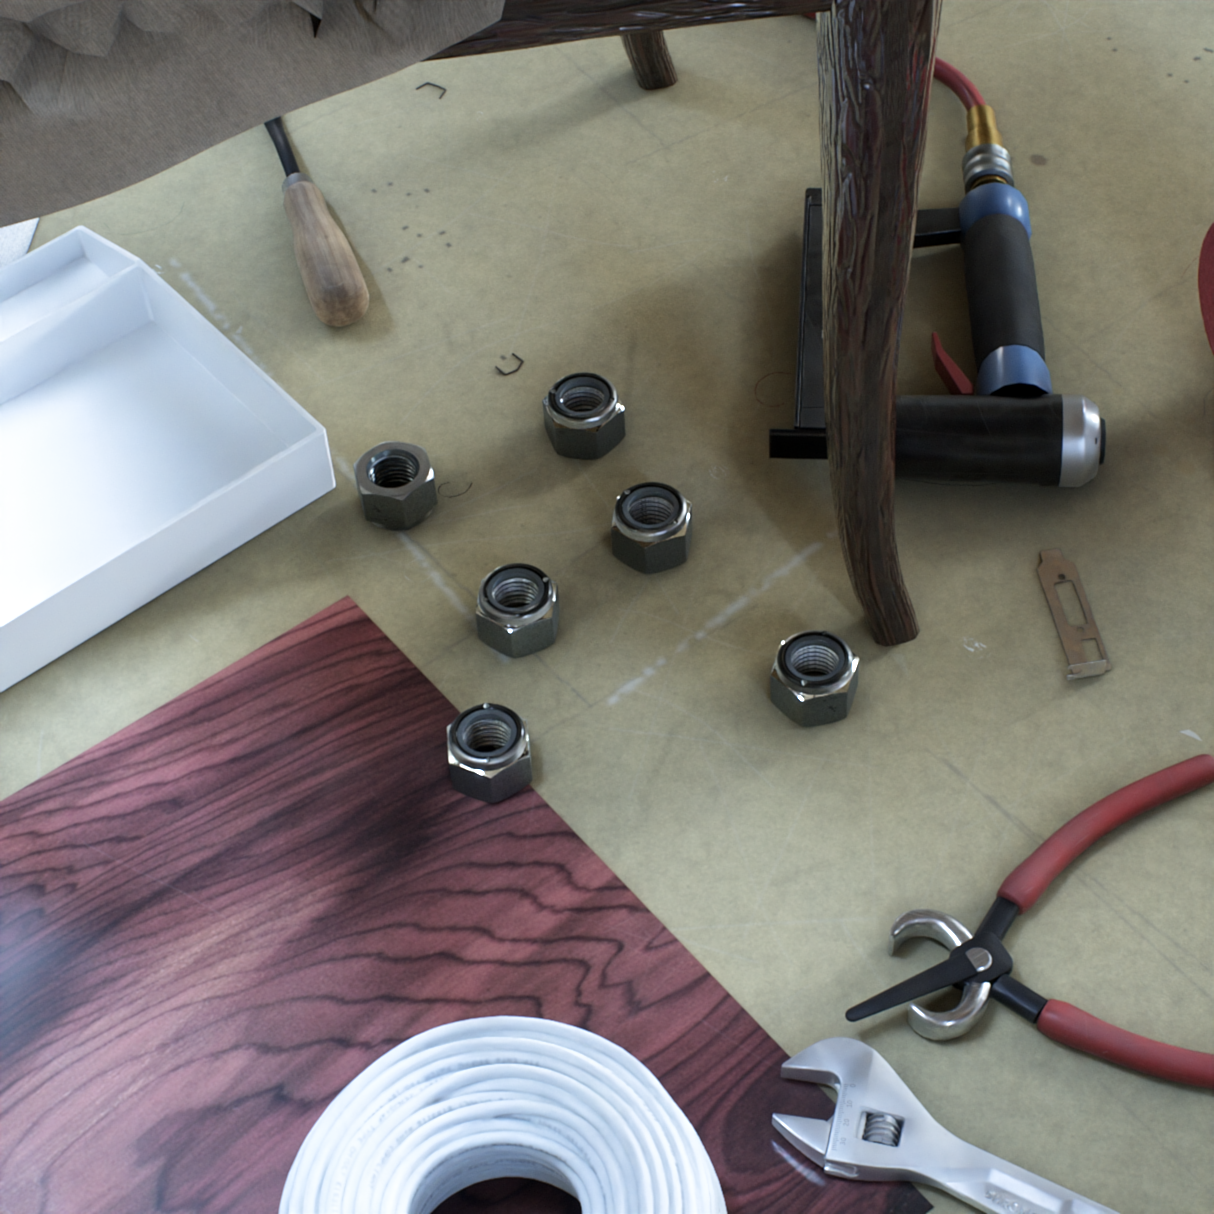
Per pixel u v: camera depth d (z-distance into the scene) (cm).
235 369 137.4
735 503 133.8
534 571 128.0
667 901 119.0
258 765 124.7
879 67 100.7
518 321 142.7
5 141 95.8
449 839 121.5
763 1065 113.5
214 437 137.9
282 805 123.2
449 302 143.8
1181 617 127.9
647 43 150.9
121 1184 111.3
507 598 129.4
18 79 93.8
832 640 124.5
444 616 130.0
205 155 152.3
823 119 105.9
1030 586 129.6
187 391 140.1
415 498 132.1
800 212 147.1
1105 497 133.0
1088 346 139.6
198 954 118.2
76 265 146.4
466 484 135.4
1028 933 117.1
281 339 142.6
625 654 128.0
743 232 146.3
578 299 143.5
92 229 148.8
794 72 154.6
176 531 129.6
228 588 131.8
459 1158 106.5
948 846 120.2
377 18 94.1
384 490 131.7
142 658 129.2
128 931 119.2
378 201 149.2
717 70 155.0
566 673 127.4
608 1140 105.4
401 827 122.1
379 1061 107.5
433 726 125.7
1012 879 117.2
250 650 129.2
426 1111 106.4
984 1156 109.2
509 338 141.9
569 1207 109.7
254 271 146.1
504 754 121.0
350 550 133.0
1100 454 131.3
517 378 140.0
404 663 128.1
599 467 135.8
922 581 130.1
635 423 137.6
